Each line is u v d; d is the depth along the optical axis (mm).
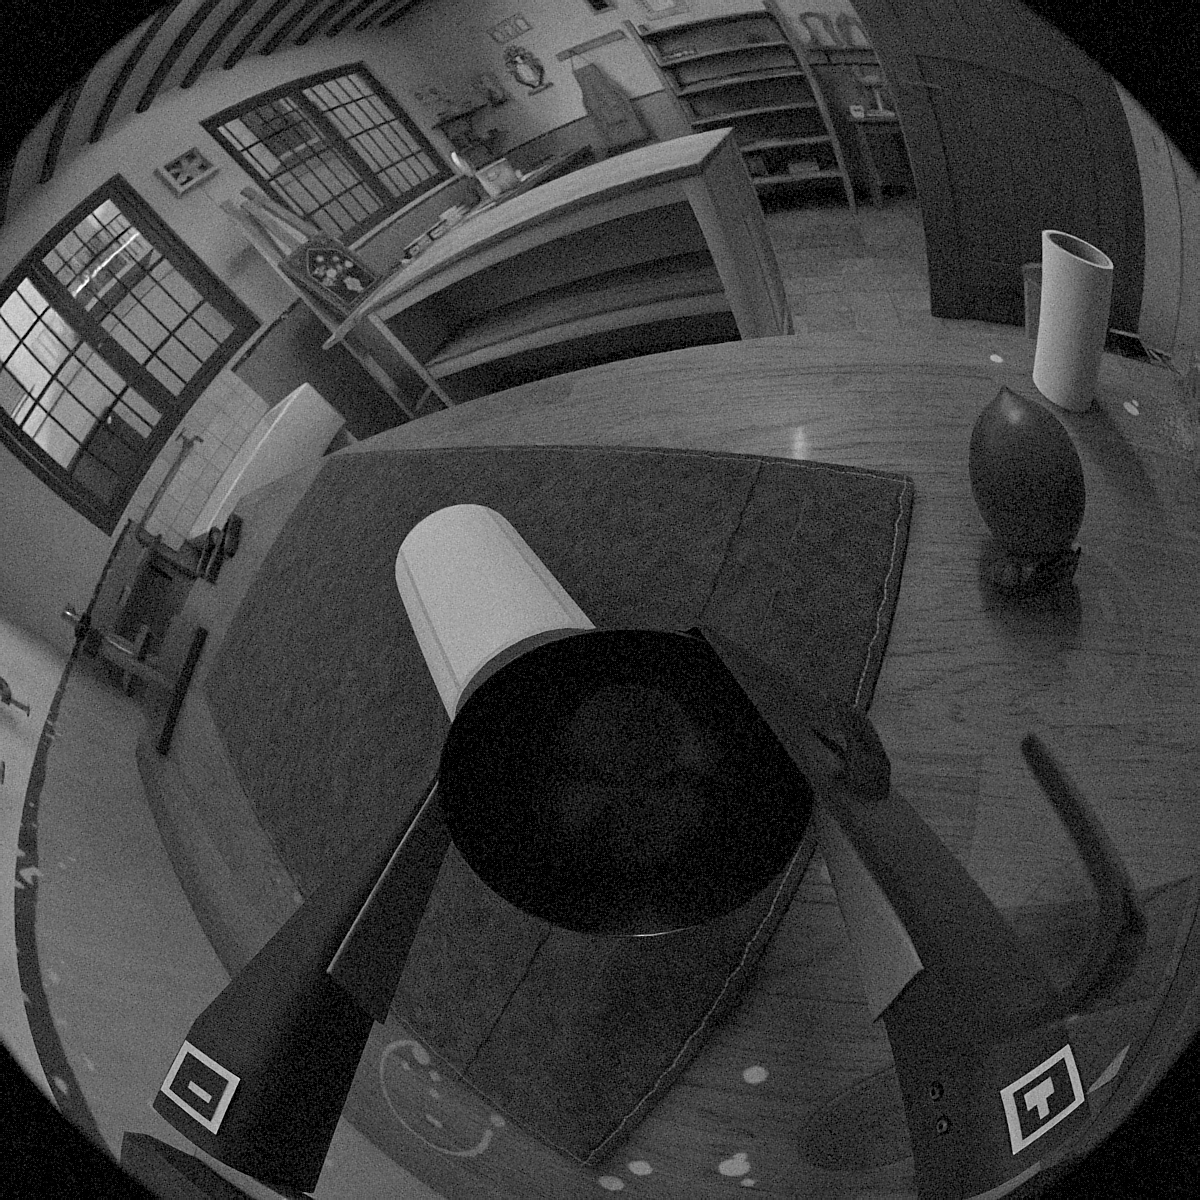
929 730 150
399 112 1588
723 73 1484
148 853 348
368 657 317
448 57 1502
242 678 417
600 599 247
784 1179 67
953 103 454
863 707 164
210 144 754
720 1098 108
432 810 89
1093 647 121
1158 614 101
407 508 389
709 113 1830
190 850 350
